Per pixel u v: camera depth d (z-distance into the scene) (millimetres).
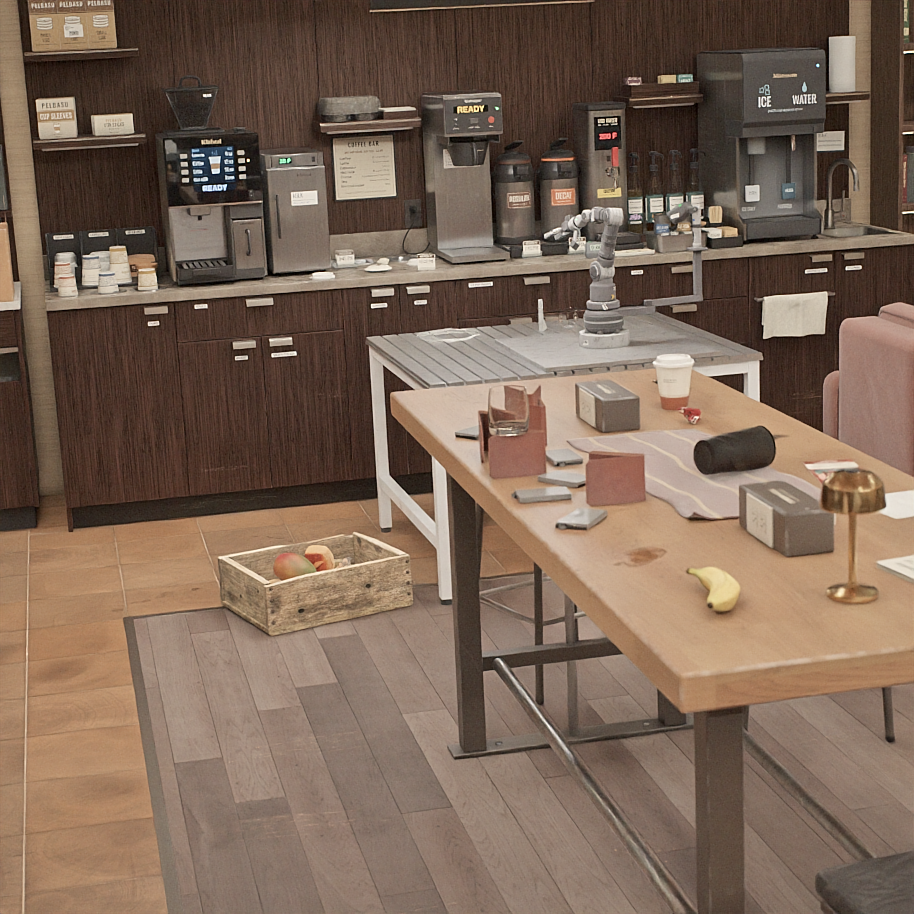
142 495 6993
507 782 4489
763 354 7435
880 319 6084
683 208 6108
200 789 4536
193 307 6882
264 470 7078
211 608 5968
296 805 4414
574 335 6368
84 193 7326
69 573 6445
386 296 7037
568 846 4124
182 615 5914
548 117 7679
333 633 5664
